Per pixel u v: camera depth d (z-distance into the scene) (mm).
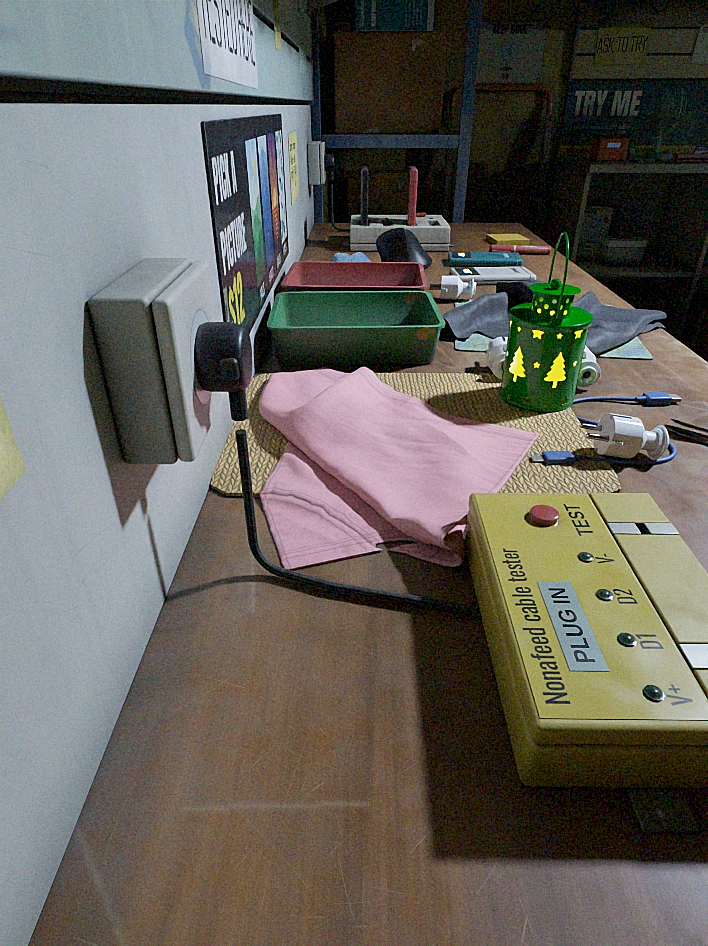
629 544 352
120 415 293
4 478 204
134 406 290
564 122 2484
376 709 308
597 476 494
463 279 1025
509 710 291
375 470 485
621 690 264
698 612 305
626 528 365
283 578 394
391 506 441
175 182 394
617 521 371
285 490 469
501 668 308
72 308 253
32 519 223
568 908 232
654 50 2348
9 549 208
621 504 387
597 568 333
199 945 222
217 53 480
